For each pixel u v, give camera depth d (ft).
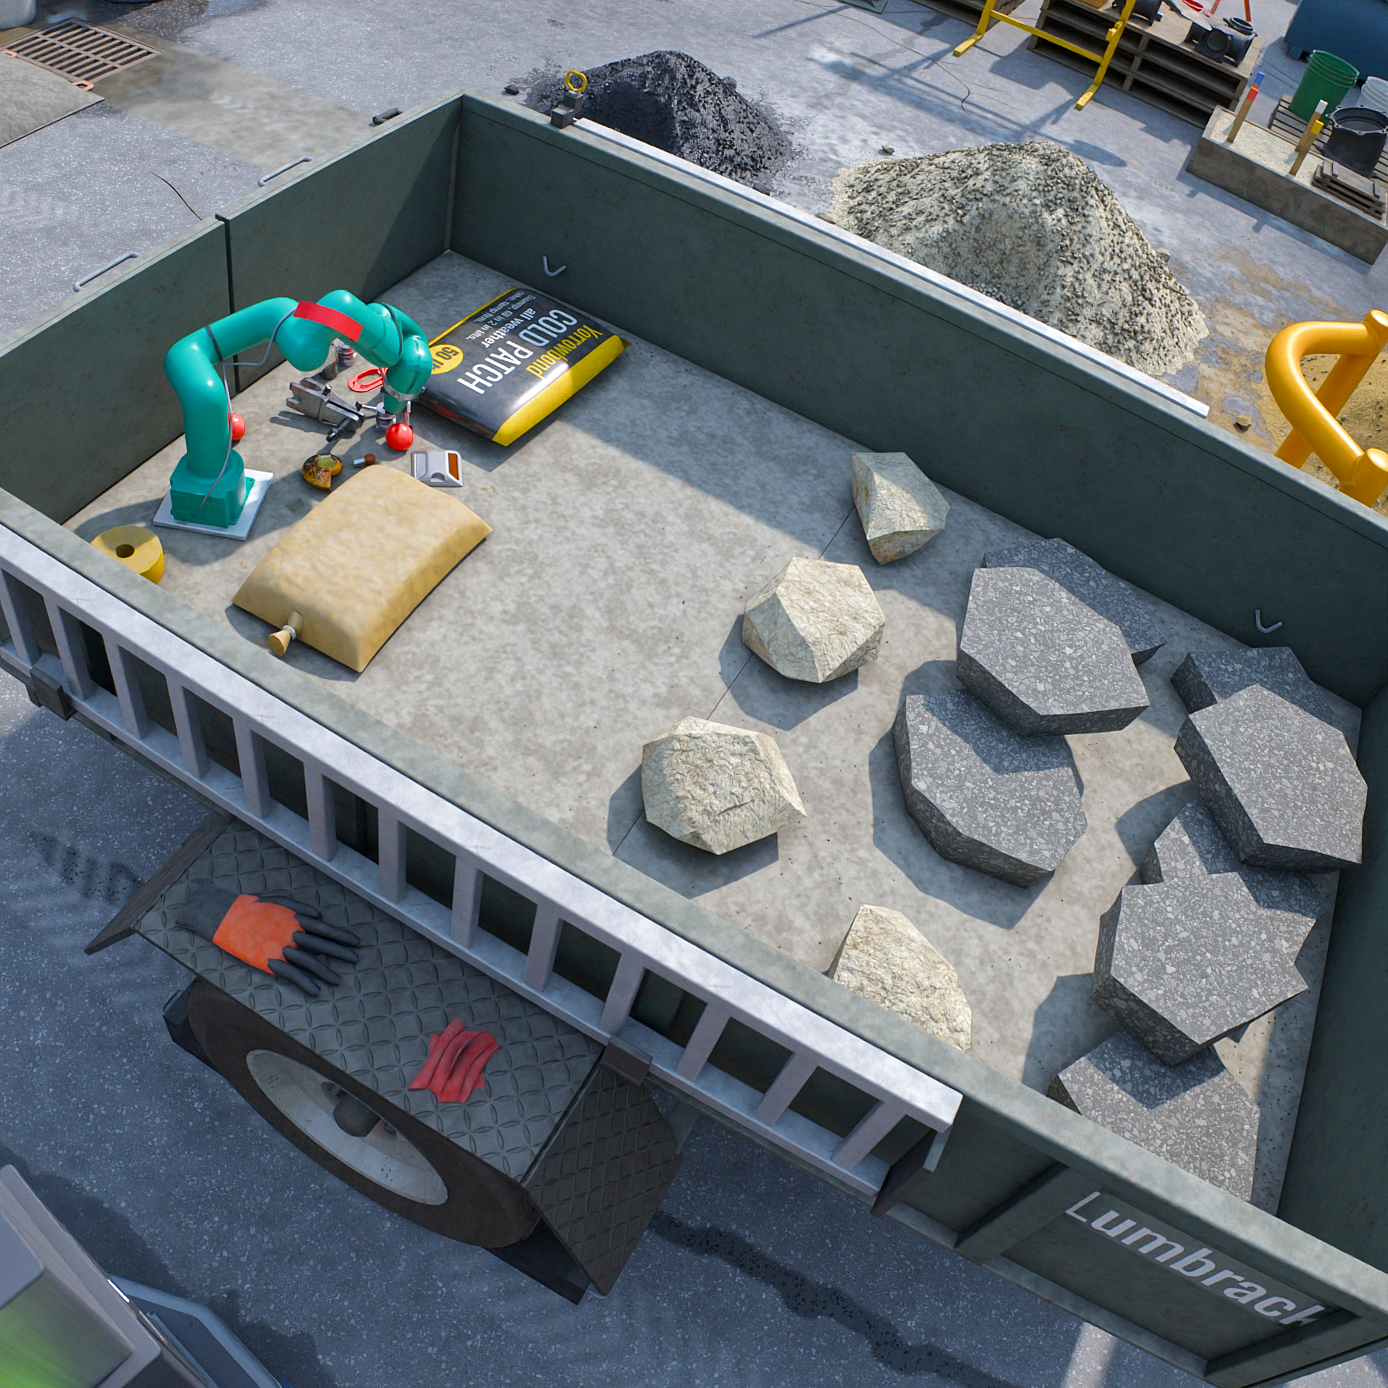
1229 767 6.888
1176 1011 5.751
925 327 8.158
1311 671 8.386
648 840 6.487
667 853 6.460
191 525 7.171
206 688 4.856
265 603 6.766
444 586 7.325
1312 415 8.176
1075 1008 6.339
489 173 8.964
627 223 8.711
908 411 8.651
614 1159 5.404
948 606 8.111
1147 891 6.188
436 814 4.713
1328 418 8.130
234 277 7.387
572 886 4.637
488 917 5.516
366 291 8.865
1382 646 7.977
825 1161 4.975
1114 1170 4.324
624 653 7.277
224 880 5.426
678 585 7.723
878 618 7.378
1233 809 6.804
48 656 5.744
